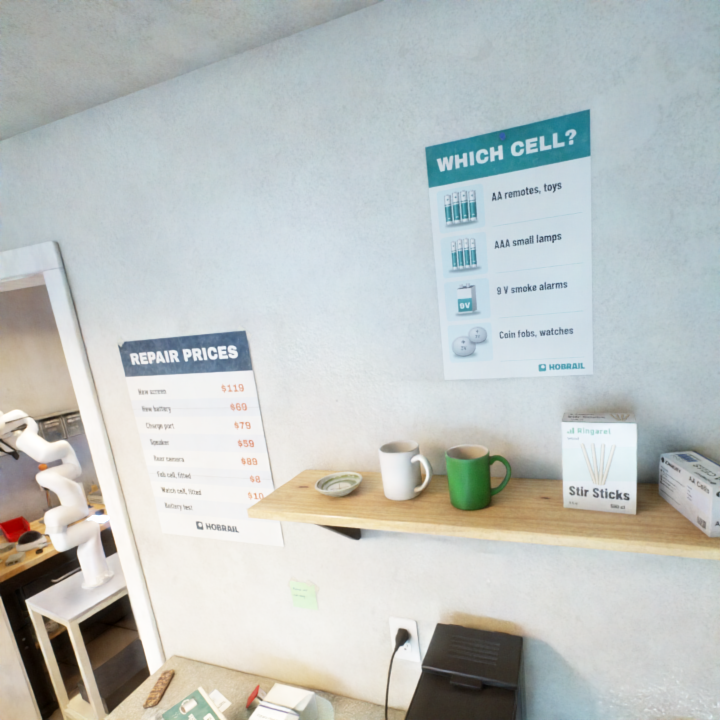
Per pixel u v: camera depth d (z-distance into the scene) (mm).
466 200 737
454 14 681
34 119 974
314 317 887
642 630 811
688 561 755
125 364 1092
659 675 821
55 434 2529
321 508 765
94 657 2510
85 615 1797
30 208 1079
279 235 870
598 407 746
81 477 2764
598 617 834
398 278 810
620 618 820
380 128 758
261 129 831
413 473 759
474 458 680
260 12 709
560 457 787
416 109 732
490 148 707
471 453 754
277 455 1002
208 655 1256
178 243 956
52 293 1100
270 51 791
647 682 832
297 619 1103
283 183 842
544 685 909
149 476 1158
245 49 799
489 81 687
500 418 807
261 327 935
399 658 1022
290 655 1142
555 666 890
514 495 743
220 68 830
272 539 1062
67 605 1835
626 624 819
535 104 673
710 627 769
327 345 892
